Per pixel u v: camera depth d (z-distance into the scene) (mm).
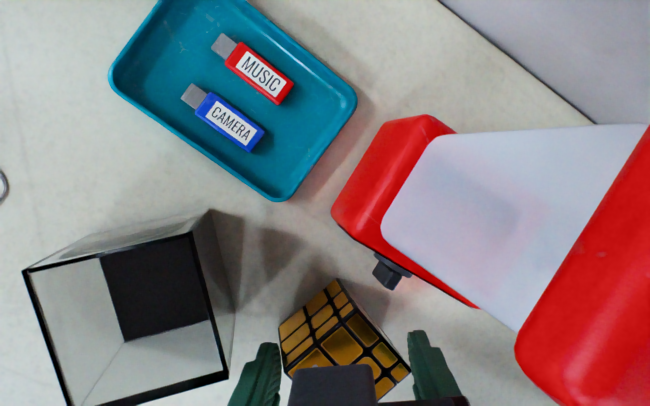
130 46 225
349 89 248
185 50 242
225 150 254
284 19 253
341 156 271
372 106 270
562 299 78
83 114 241
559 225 306
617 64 232
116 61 224
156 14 226
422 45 270
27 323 252
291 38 238
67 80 237
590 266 77
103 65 239
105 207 250
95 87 240
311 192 271
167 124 233
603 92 264
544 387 76
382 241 210
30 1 229
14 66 232
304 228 273
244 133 246
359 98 268
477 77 280
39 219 245
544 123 293
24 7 229
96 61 238
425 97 275
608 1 195
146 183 252
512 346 314
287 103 256
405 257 213
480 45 277
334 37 260
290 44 242
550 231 306
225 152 254
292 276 276
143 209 254
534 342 79
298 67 254
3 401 256
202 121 249
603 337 70
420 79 273
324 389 142
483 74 280
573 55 247
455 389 181
